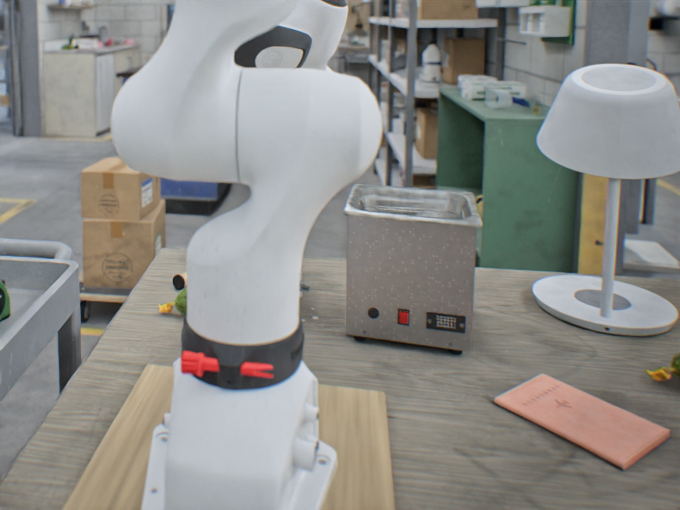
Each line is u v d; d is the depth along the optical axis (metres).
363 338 0.942
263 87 0.608
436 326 0.898
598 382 0.833
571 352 0.907
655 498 0.633
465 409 0.778
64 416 0.771
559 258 2.307
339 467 0.663
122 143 0.629
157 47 8.638
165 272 1.202
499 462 0.686
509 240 2.332
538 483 0.655
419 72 3.644
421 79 3.637
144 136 0.618
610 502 0.629
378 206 1.037
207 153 0.608
